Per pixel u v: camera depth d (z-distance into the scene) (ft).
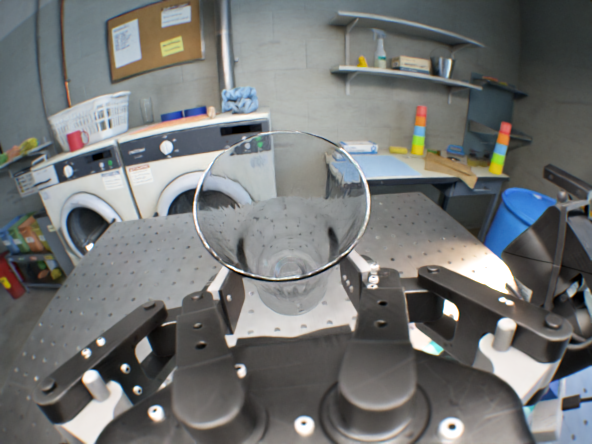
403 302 0.181
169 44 3.626
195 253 2.083
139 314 0.225
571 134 3.435
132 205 3.227
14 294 4.165
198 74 4.137
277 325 1.424
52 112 3.615
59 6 2.229
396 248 2.056
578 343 0.241
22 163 3.934
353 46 4.224
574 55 2.504
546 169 1.095
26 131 3.555
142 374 0.185
